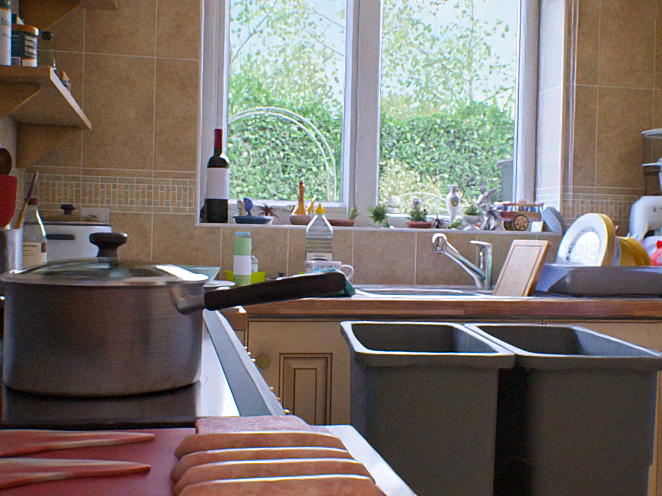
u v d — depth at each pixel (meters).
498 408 1.568
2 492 0.455
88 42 2.502
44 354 0.740
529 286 2.378
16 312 0.759
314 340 2.085
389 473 0.540
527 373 1.403
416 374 1.363
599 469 1.383
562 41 2.815
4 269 1.617
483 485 1.383
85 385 0.736
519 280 2.444
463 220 2.752
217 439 0.501
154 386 0.762
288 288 0.731
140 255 2.543
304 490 0.408
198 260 2.578
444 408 1.367
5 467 0.489
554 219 2.584
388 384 1.367
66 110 2.055
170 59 2.551
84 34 2.500
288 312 2.041
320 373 2.098
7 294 0.777
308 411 2.086
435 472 1.371
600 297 2.369
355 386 1.542
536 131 3.009
